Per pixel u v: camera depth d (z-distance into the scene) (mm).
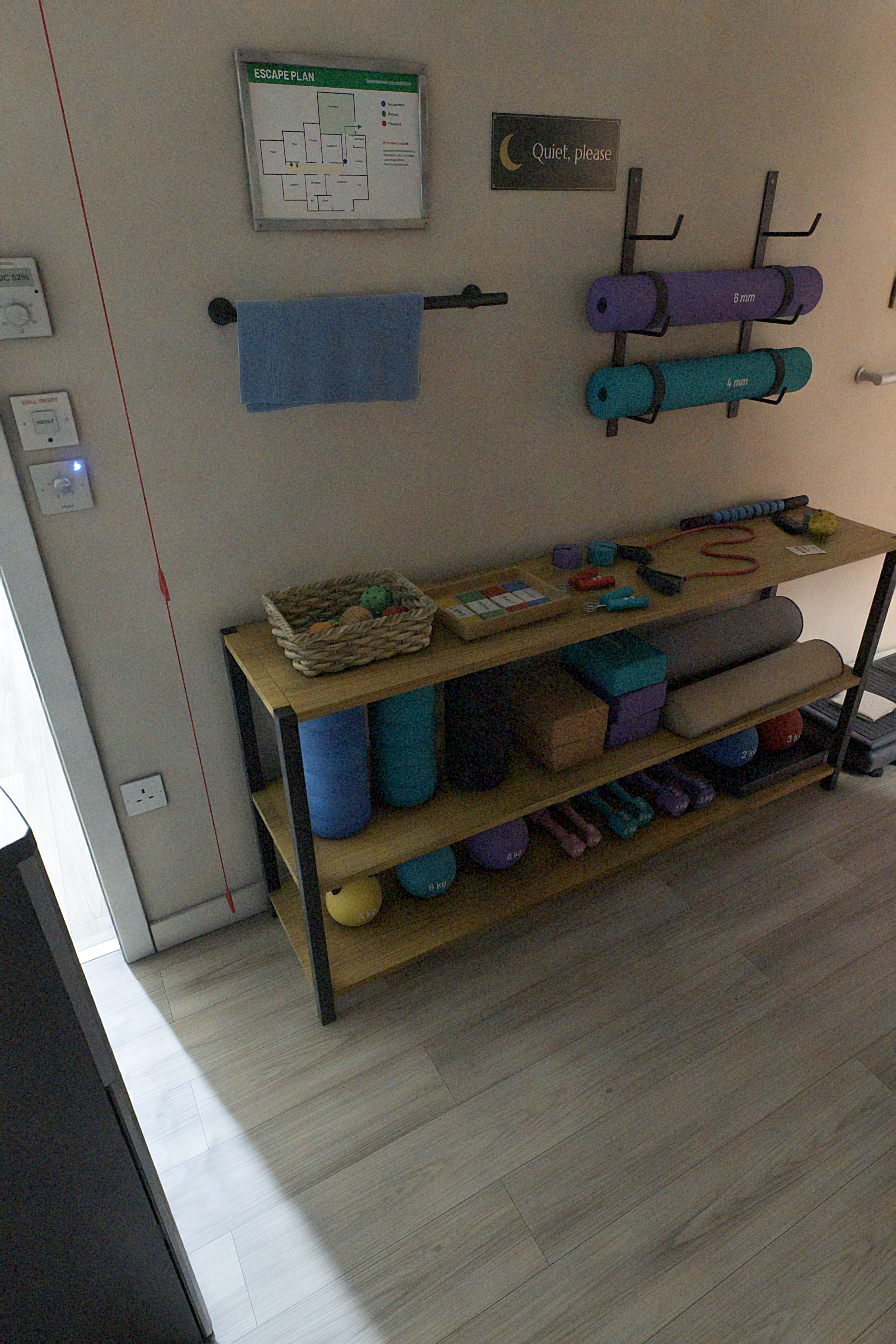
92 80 1121
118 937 1800
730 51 1579
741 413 2035
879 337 2164
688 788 2147
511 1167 1423
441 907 1851
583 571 1743
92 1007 804
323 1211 1364
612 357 1763
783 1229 1330
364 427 1550
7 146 1108
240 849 1861
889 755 2389
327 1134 1480
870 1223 1336
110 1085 856
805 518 2023
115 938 1897
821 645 2160
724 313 1716
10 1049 740
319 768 1513
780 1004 1712
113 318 1262
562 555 1805
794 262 1900
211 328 1338
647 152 1587
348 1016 1701
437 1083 1565
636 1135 1470
